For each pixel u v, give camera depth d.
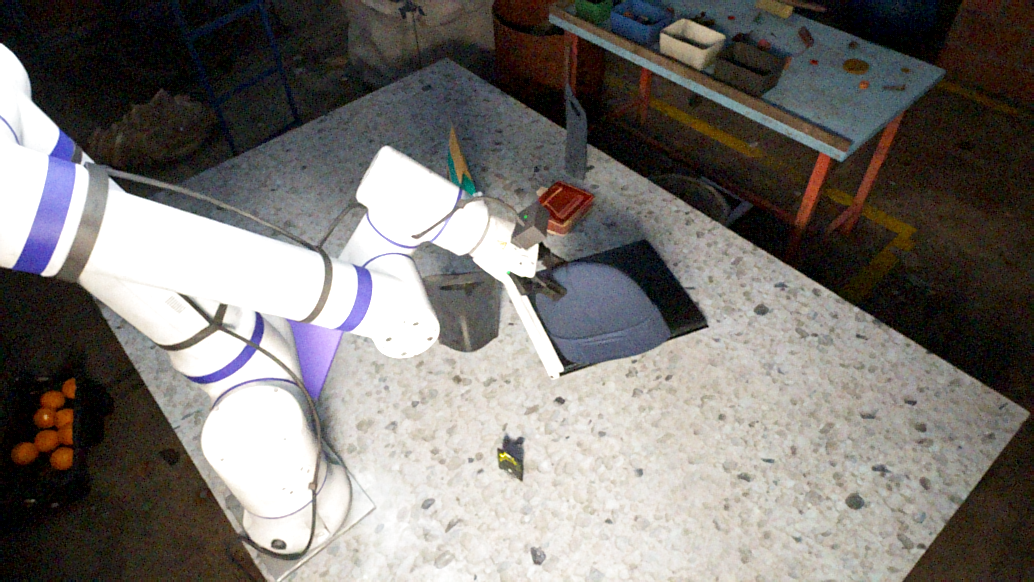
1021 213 3.011
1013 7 3.351
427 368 1.492
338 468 1.275
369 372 1.492
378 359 1.514
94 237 0.729
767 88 2.314
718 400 1.408
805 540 1.212
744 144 3.415
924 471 1.288
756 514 1.247
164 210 0.805
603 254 1.676
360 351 1.530
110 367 2.664
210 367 1.096
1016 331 2.594
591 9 2.648
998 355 2.527
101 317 2.837
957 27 3.581
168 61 4.194
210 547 2.175
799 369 1.450
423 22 3.267
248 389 1.118
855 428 1.353
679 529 1.235
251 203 1.883
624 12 2.652
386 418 1.413
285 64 4.111
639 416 1.391
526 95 3.309
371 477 1.327
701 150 3.394
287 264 0.890
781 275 1.627
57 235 0.709
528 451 1.350
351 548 1.237
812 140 2.169
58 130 0.844
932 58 3.856
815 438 1.342
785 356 1.473
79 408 2.292
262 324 1.164
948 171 3.216
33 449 2.238
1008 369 2.482
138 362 1.536
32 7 3.419
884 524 1.225
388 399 1.444
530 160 1.955
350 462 1.351
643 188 1.855
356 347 1.538
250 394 1.112
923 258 2.860
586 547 1.220
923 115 3.510
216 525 2.222
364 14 3.404
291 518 1.166
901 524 1.224
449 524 1.259
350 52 3.737
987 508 2.151
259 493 1.084
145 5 3.756
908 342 1.484
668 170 3.301
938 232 2.956
